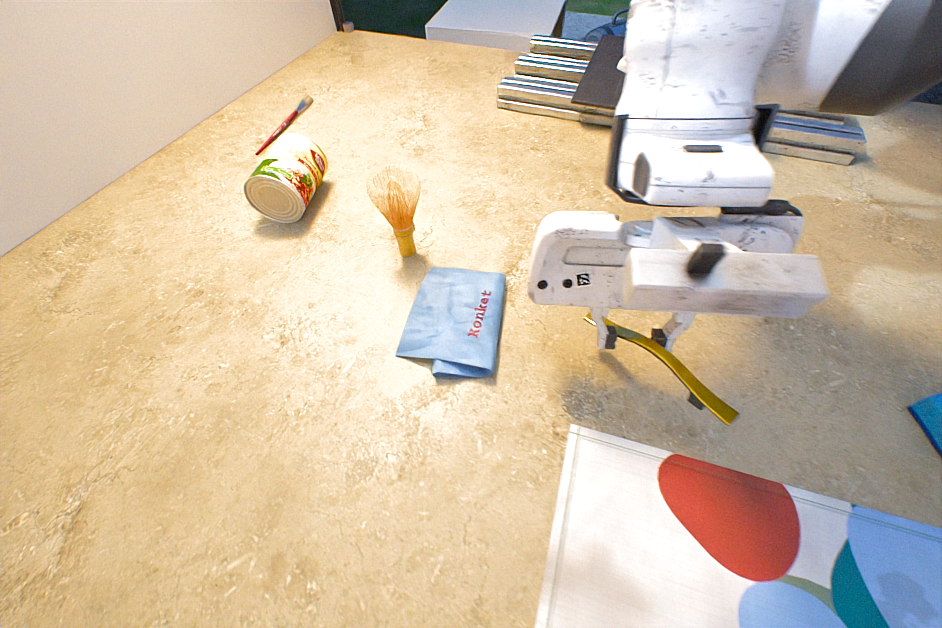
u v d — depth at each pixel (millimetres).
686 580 300
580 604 293
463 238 533
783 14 257
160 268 513
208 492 348
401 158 649
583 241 311
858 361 409
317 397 400
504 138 677
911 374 399
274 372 418
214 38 714
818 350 418
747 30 223
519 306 462
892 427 368
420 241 531
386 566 313
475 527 327
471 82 804
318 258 517
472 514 333
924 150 627
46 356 437
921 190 569
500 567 310
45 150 544
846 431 367
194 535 329
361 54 899
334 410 391
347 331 447
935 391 388
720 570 303
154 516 338
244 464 362
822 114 659
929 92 2474
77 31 541
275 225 557
